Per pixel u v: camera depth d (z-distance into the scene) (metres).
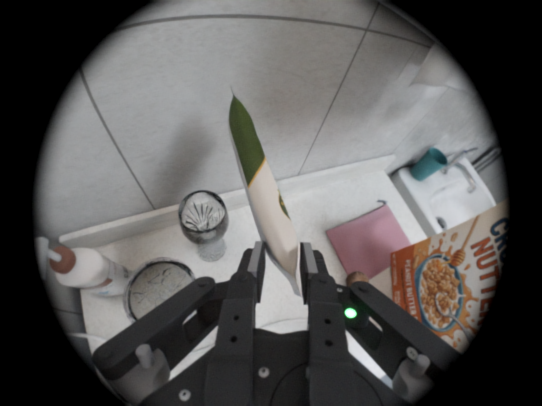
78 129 0.188
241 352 0.061
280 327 0.376
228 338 0.065
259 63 0.211
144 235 0.404
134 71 0.169
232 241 0.433
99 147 0.218
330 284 0.098
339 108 0.321
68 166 0.217
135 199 0.324
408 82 0.319
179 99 0.213
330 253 0.461
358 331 0.094
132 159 0.255
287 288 0.410
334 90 0.284
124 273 0.329
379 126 0.411
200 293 0.092
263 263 0.134
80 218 0.304
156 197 0.342
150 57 0.165
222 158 0.323
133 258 0.381
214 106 0.238
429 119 0.461
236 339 0.067
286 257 0.131
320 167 0.472
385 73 0.285
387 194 0.574
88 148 0.212
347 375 0.051
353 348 0.379
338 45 0.222
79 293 0.355
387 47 0.243
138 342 0.067
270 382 0.057
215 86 0.216
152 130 0.232
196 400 0.051
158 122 0.226
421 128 0.488
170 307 0.084
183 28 0.155
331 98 0.296
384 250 0.487
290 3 0.166
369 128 0.404
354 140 0.424
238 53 0.194
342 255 0.457
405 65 0.281
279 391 0.054
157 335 0.072
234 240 0.434
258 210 0.149
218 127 0.268
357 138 0.421
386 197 0.568
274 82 0.239
